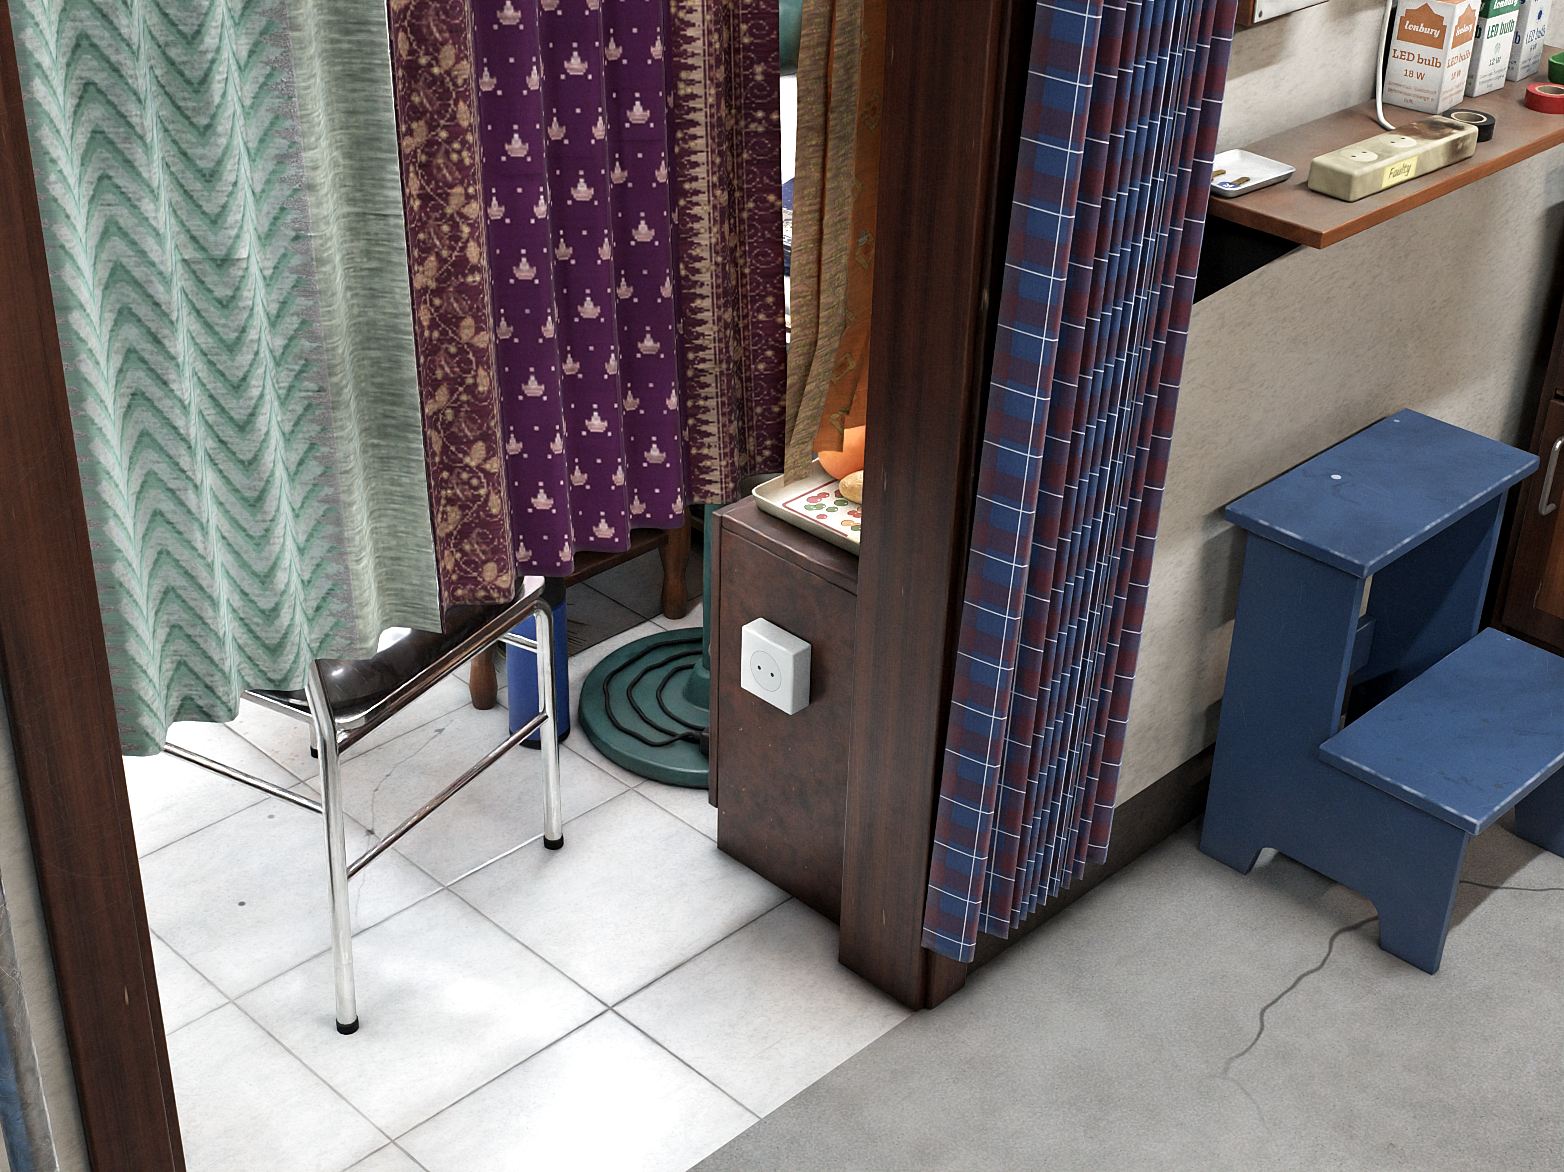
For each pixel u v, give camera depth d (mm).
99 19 1649
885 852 2409
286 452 1943
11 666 1410
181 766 2856
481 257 1984
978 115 1946
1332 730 2536
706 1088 2357
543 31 1990
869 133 2149
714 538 2518
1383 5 2382
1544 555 3054
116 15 1647
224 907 2604
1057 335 2007
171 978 2490
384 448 2009
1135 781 2654
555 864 2694
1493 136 2333
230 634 1954
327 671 2285
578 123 2029
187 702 1940
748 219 2260
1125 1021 2469
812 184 2173
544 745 2642
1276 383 2531
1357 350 2649
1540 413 3001
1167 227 2080
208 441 1877
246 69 1780
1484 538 2680
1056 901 2622
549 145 2041
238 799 2795
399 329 1947
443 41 1883
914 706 2288
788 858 2630
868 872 2444
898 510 2202
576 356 2142
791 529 2463
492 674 2970
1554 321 3054
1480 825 2400
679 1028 2440
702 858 2713
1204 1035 2452
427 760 2882
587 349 2136
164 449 1821
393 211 1894
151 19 1704
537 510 2158
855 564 2396
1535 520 3045
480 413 2047
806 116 2132
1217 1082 2386
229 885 2641
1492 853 2764
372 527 2044
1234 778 2667
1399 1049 2440
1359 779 2528
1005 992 2507
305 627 2021
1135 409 2185
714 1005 2475
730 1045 2417
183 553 1867
